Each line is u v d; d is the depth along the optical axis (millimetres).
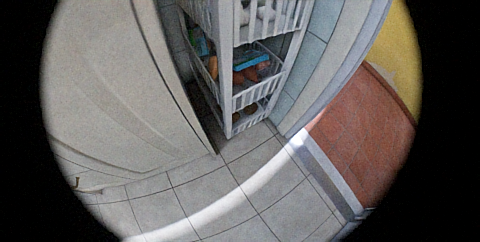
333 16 257
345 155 586
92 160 181
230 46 244
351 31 226
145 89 163
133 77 141
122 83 136
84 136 135
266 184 549
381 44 867
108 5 74
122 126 180
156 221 370
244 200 497
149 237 284
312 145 670
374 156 514
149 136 247
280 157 643
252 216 434
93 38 82
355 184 435
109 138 177
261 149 681
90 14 67
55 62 58
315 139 694
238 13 203
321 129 734
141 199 441
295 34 353
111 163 240
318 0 273
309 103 457
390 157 447
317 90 403
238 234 365
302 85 468
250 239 341
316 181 520
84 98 108
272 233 354
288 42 451
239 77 480
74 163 141
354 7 191
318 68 372
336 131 710
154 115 207
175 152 374
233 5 191
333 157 596
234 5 189
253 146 695
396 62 725
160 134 256
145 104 180
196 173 589
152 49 134
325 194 454
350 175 488
